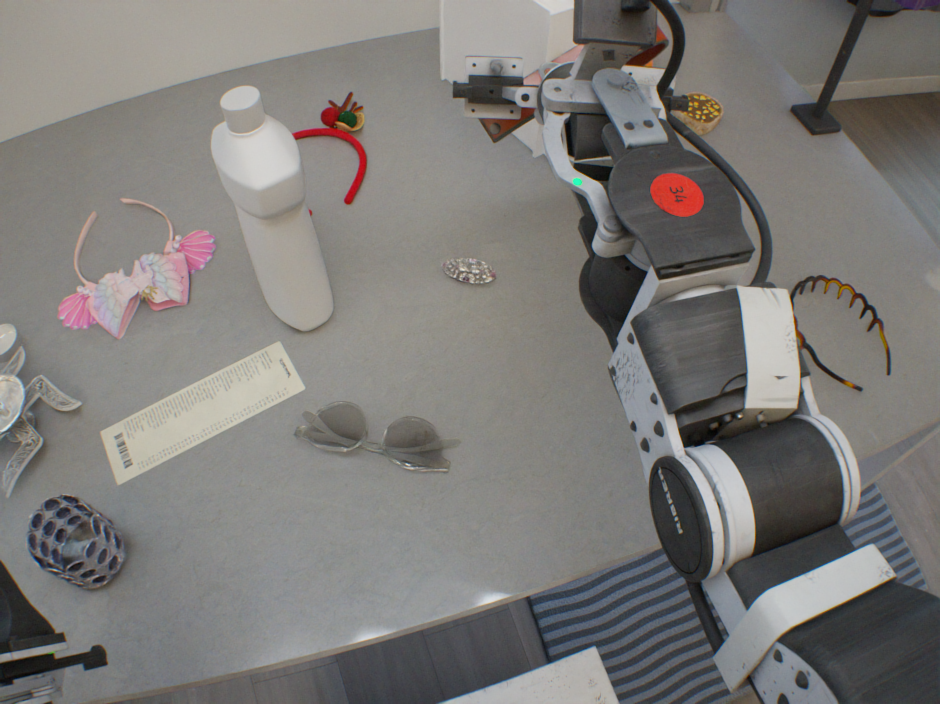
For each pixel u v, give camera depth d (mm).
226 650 502
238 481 583
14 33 725
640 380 295
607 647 1246
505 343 663
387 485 584
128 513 562
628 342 300
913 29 2011
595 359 654
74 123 863
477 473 591
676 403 271
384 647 1252
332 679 1215
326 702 1190
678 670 1217
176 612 517
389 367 647
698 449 276
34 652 297
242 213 546
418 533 561
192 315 678
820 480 256
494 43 750
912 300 702
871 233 758
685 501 262
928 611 194
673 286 293
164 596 524
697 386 272
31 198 781
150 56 845
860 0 693
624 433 612
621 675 1215
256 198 494
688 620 1270
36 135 854
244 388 632
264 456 596
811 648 200
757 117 871
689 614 1277
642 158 309
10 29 718
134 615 513
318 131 821
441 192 773
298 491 579
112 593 522
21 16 710
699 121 828
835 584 226
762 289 288
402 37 954
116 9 763
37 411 614
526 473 591
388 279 704
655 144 318
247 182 486
